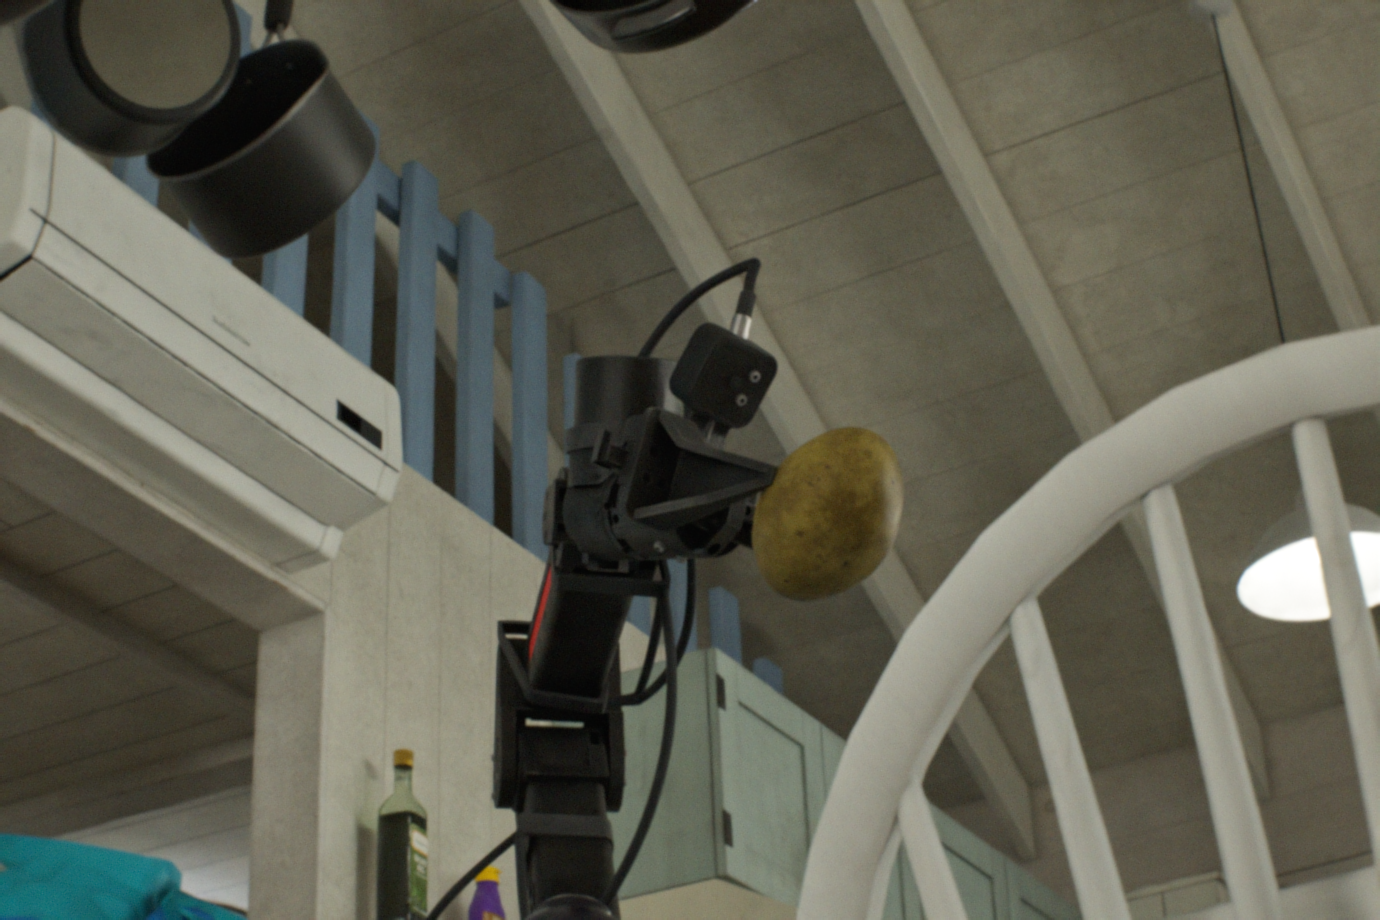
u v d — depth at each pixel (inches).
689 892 145.60
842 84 198.72
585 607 58.28
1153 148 196.32
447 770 144.11
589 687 62.26
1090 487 32.23
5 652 148.76
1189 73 191.53
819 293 211.52
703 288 54.50
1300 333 204.00
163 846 202.52
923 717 32.95
